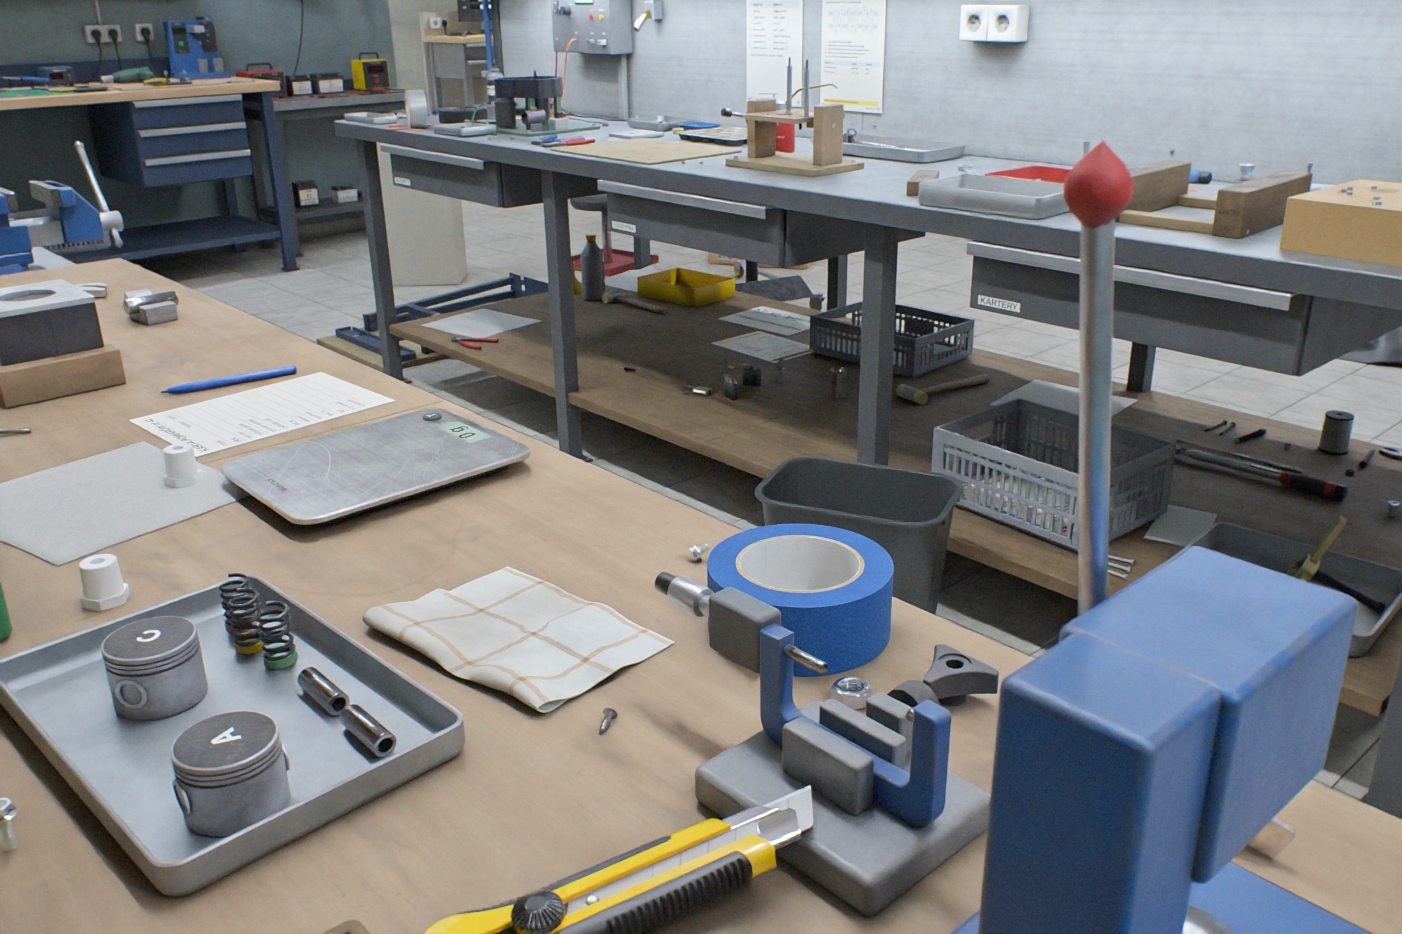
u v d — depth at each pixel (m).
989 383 3.418
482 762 0.653
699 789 0.610
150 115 5.330
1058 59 2.640
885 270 2.419
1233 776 0.357
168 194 6.171
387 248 4.052
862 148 2.862
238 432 1.146
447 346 3.862
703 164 2.807
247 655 0.756
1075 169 0.346
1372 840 0.582
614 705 0.702
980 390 3.361
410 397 1.239
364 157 3.911
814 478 2.488
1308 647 0.373
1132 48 2.509
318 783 0.633
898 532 2.189
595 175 2.941
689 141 3.223
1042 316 2.132
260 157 6.341
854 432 3.064
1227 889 0.496
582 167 2.971
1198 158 2.467
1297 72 2.282
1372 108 2.203
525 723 0.686
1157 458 2.452
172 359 1.381
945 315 3.675
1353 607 0.395
